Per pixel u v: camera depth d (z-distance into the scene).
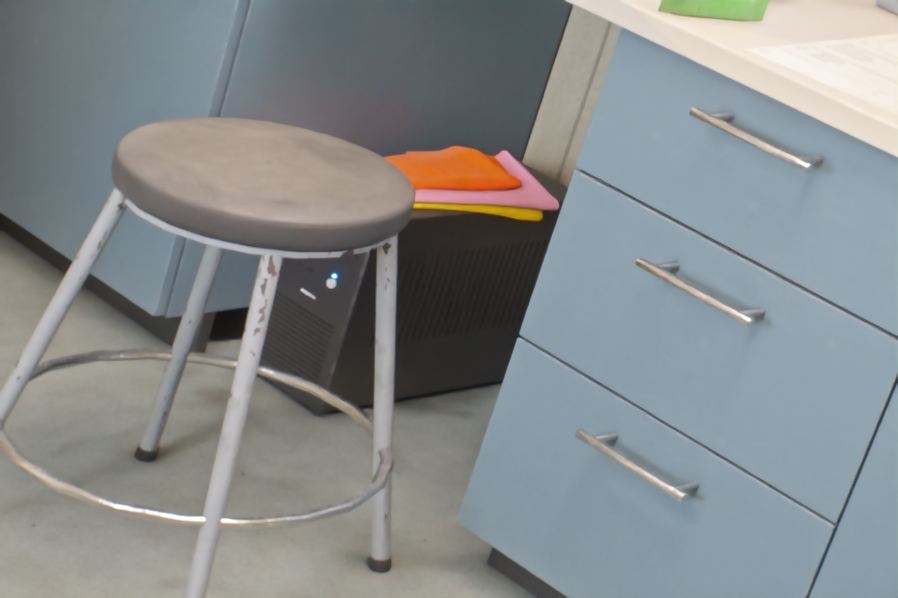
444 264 3.413
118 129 3.414
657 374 2.783
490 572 3.105
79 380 3.358
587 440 2.804
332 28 3.346
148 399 3.350
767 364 2.673
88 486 3.088
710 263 2.713
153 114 3.357
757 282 2.671
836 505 2.629
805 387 2.641
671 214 2.745
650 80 2.745
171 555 2.973
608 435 2.823
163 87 3.337
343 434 3.379
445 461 3.369
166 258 3.371
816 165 2.601
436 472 3.333
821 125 2.591
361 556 3.072
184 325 3.046
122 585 2.884
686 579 2.785
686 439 2.764
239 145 2.776
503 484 2.970
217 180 2.659
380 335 2.887
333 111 3.428
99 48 3.424
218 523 2.705
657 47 2.733
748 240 2.674
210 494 2.697
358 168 2.790
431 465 3.349
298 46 3.322
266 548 3.039
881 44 2.778
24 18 3.537
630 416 2.818
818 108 2.552
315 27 3.324
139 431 3.256
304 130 2.870
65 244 3.526
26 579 2.850
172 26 3.310
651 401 2.794
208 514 2.699
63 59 3.484
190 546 3.003
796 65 2.617
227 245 2.637
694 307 2.736
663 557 2.806
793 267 2.635
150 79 3.354
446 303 3.459
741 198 2.674
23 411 3.238
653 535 2.813
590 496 2.874
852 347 2.593
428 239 3.364
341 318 3.347
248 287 3.495
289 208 2.637
